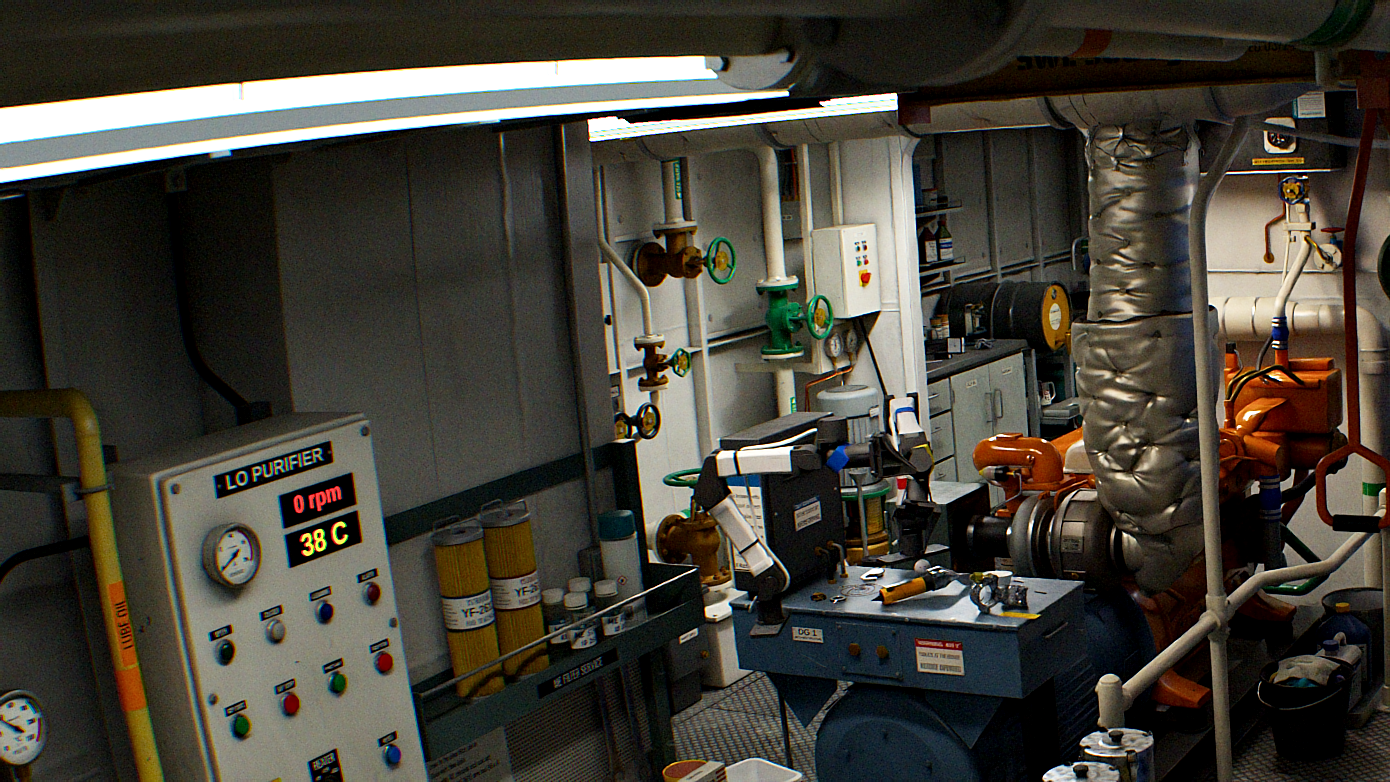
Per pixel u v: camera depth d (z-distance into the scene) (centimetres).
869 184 702.4
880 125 431.4
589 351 274.3
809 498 422.3
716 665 607.2
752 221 716.7
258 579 178.7
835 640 404.8
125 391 206.1
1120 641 488.5
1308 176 632.7
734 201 703.1
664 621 272.8
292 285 210.0
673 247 636.3
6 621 186.2
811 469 381.1
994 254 929.3
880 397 724.1
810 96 207.9
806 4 52.6
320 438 188.0
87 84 67.0
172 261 213.1
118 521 169.0
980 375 806.4
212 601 171.6
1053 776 330.7
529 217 257.5
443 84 115.8
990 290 870.0
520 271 256.5
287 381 211.4
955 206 889.4
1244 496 594.0
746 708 586.7
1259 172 613.8
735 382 716.3
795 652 410.4
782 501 411.1
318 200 213.4
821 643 406.7
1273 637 586.5
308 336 213.7
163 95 90.3
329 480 189.5
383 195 225.9
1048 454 488.5
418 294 234.8
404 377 233.0
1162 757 487.9
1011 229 952.4
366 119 111.3
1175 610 518.7
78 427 155.4
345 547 192.5
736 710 584.9
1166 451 450.9
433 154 235.2
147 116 89.3
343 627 192.6
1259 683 528.0
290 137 106.5
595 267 274.4
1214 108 396.6
